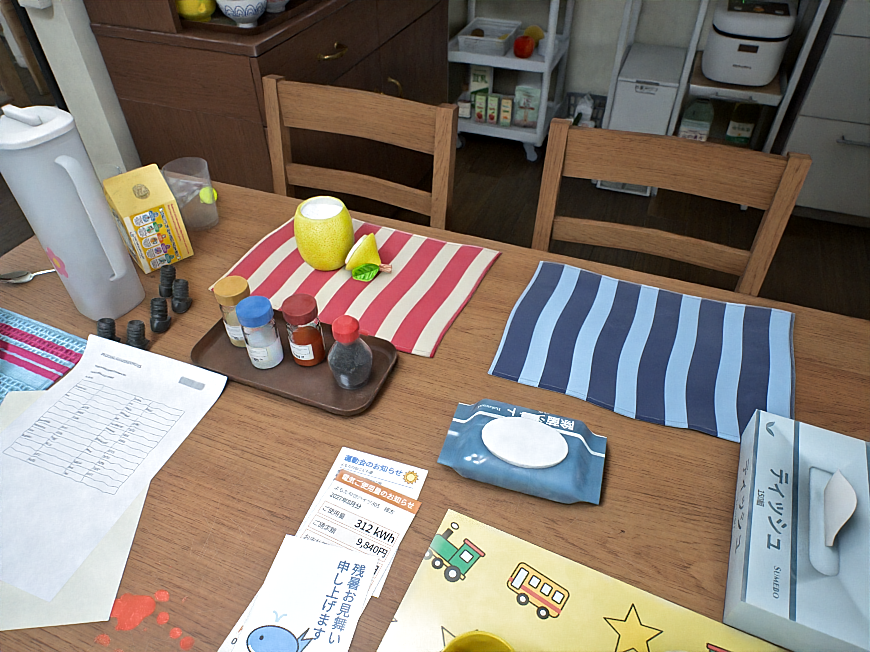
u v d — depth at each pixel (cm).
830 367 78.7
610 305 87.8
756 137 251.3
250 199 110.6
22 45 307.6
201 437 71.2
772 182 99.0
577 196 244.5
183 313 87.5
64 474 67.3
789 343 81.6
